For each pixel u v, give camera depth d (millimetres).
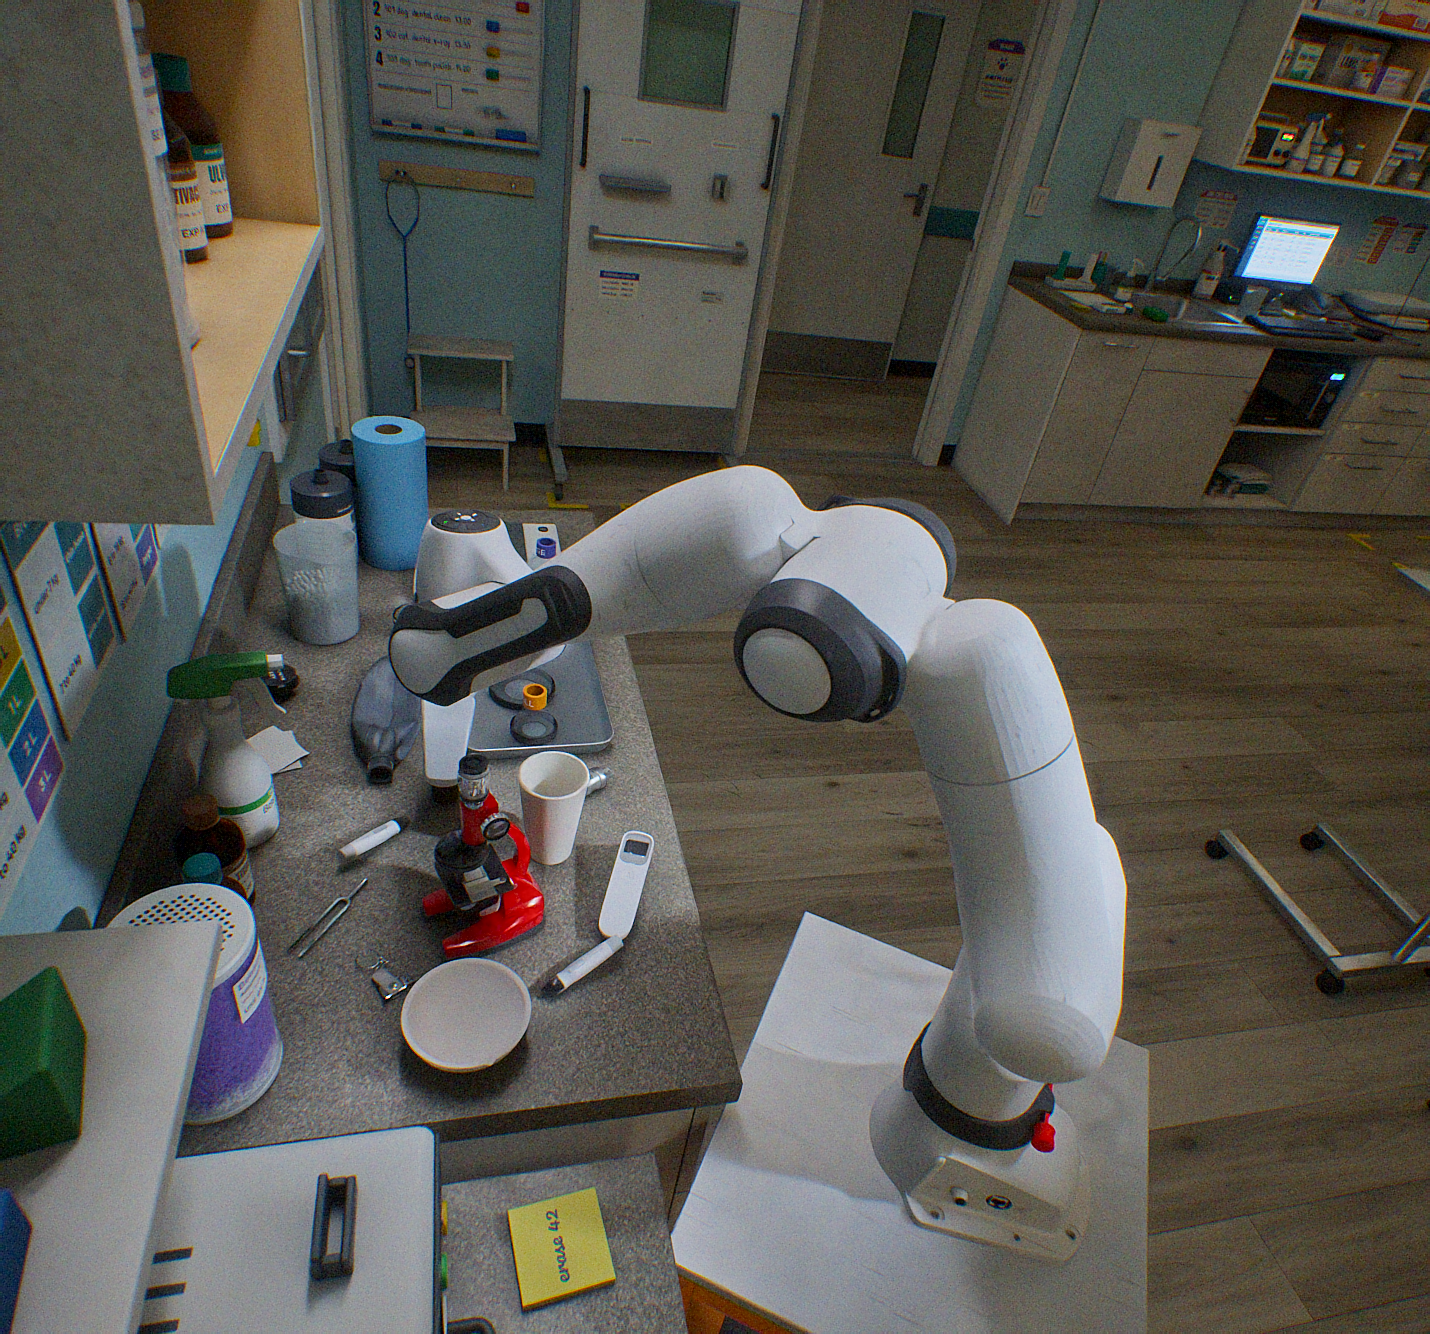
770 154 3381
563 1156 940
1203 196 4209
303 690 1296
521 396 4084
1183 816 2796
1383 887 2530
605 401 3851
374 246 3609
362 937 993
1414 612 4161
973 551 4022
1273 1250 1792
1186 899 2518
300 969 953
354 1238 598
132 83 378
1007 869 684
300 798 1137
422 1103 861
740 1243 866
